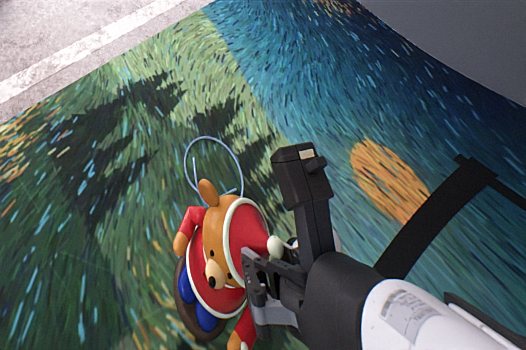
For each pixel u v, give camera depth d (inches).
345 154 31.77
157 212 26.83
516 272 28.97
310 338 10.82
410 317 8.73
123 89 33.28
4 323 22.21
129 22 84.15
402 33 42.38
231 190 28.35
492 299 27.60
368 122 34.21
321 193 12.03
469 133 35.14
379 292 9.30
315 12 43.44
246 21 41.09
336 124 33.62
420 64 39.85
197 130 31.49
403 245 27.99
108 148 29.52
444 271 27.71
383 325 8.87
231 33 39.58
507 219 31.01
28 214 25.80
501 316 27.21
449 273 27.73
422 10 40.20
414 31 41.36
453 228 29.61
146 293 23.63
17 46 76.04
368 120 34.35
